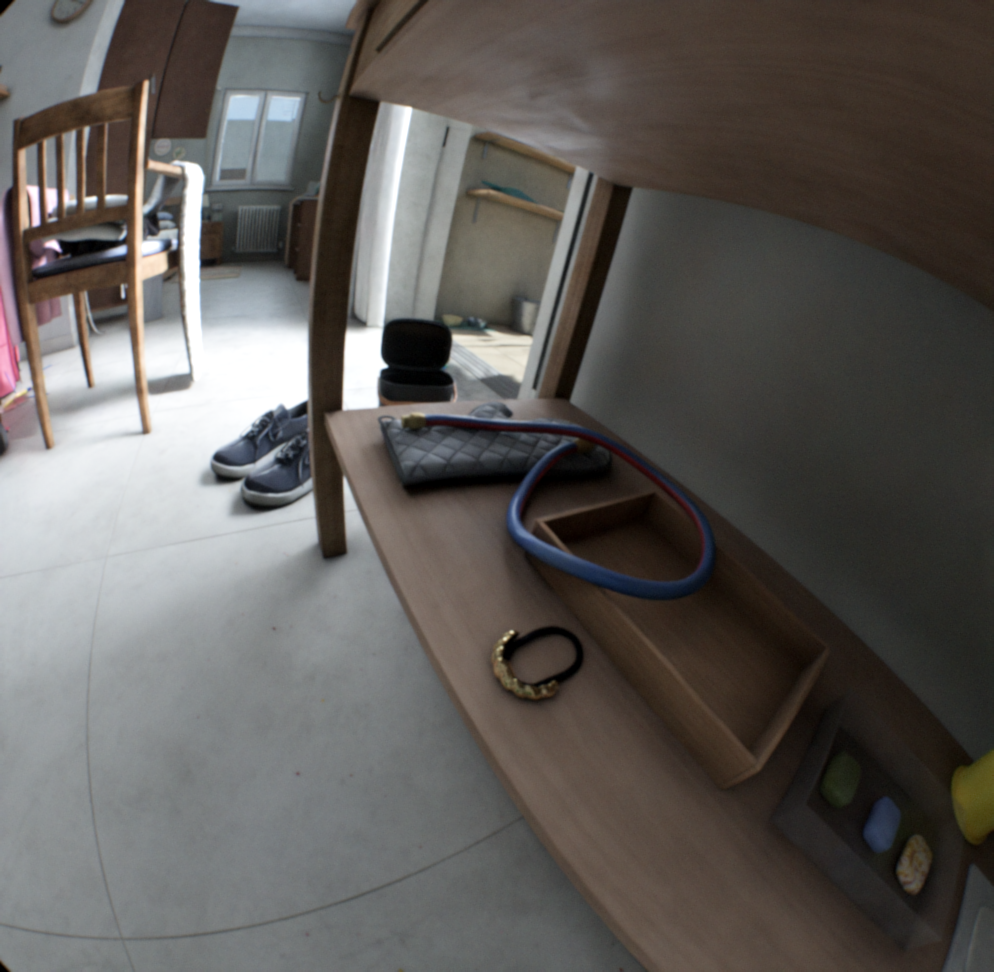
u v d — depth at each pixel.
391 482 0.388
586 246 0.569
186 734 0.315
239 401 0.969
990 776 0.115
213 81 1.100
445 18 0.126
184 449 0.736
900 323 0.304
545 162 1.912
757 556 0.431
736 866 0.145
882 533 0.367
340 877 0.256
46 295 0.417
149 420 0.738
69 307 0.948
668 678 0.227
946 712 0.264
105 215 0.421
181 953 0.105
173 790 0.254
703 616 0.321
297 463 0.706
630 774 0.198
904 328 0.301
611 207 0.517
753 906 0.120
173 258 0.734
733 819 0.173
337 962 0.174
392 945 0.208
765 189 0.273
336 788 0.339
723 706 0.243
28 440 0.549
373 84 0.233
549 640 0.276
